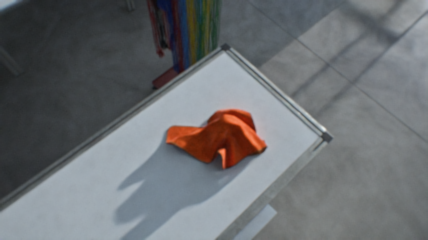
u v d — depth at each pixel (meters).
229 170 0.811
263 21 3.453
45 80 3.011
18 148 2.673
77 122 2.806
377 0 3.664
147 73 3.080
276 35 3.360
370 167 2.671
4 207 0.751
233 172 0.809
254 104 0.908
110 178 0.793
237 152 0.817
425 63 3.231
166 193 0.779
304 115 0.893
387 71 3.168
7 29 3.306
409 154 2.738
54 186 0.779
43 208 0.753
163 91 0.928
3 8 2.463
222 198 0.776
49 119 2.813
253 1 3.600
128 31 3.334
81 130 2.769
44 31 3.306
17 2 2.507
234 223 0.747
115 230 0.734
